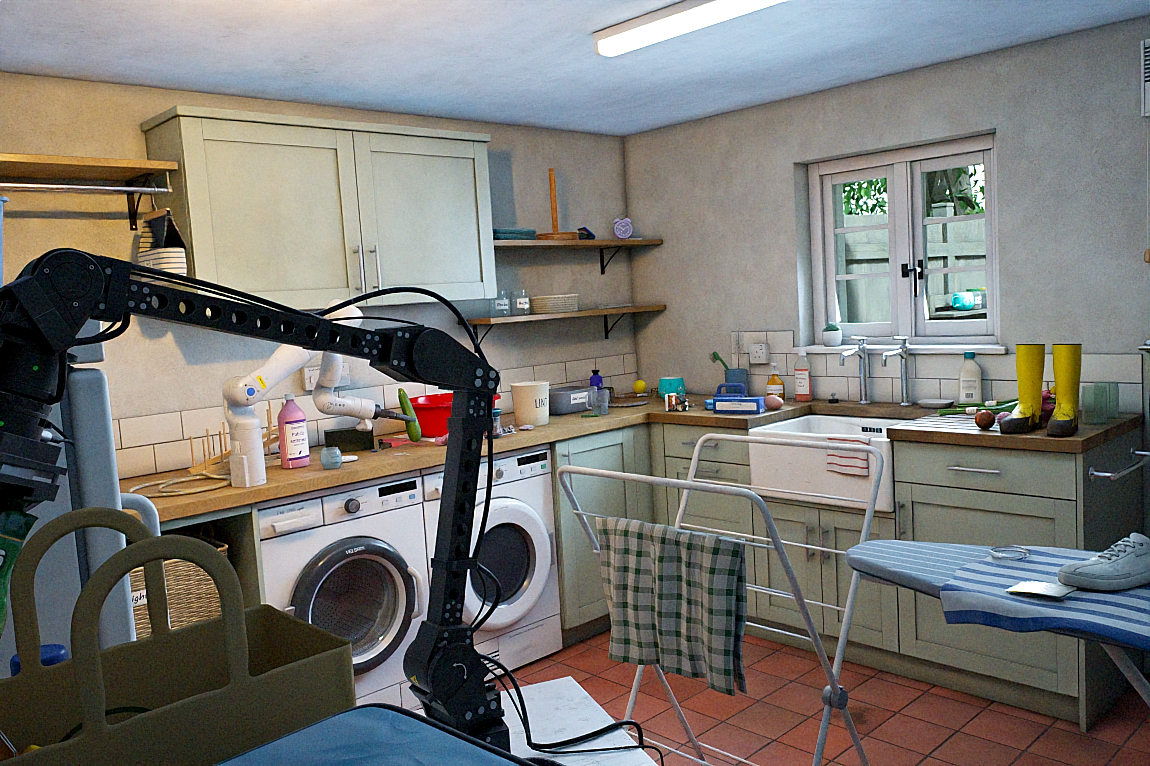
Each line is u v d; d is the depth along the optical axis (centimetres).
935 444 304.8
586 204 450.6
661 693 326.7
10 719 69.9
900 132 362.1
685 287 448.6
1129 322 311.8
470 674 115.7
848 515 331.3
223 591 65.1
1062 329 327.3
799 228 402.7
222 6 234.0
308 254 318.5
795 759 275.7
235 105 330.1
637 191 464.1
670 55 310.7
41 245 289.0
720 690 185.6
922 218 373.9
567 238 413.6
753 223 416.2
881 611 326.9
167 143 295.9
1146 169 303.3
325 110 354.2
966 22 292.7
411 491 317.4
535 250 428.8
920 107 355.3
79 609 58.7
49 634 122.9
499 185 413.3
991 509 293.8
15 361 83.9
